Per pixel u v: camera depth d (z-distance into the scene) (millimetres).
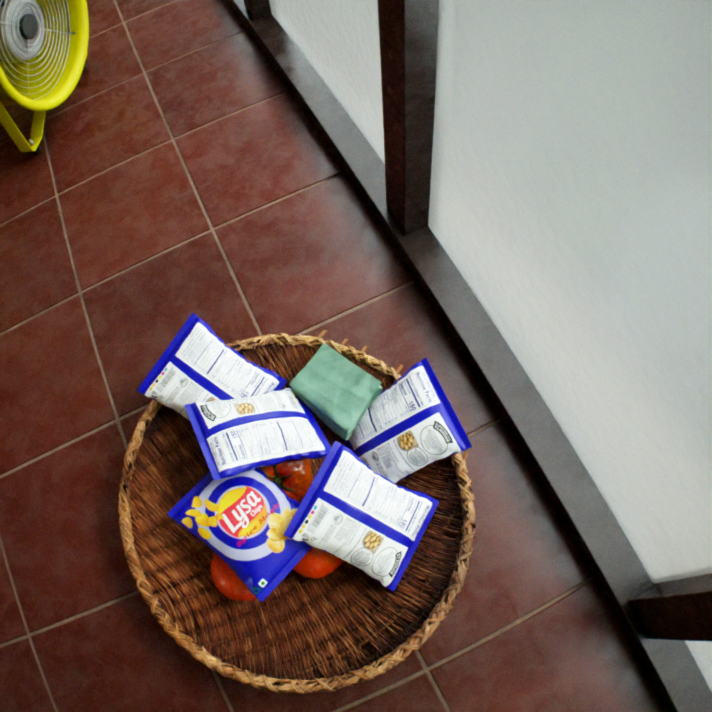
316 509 682
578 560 746
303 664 668
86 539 804
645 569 690
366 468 713
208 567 757
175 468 798
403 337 898
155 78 1196
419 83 651
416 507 720
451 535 720
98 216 1045
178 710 699
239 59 1195
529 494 789
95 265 999
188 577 742
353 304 927
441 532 729
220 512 694
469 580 749
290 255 973
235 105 1133
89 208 1055
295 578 756
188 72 1193
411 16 561
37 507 827
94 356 925
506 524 775
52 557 795
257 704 699
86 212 1052
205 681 715
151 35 1270
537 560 751
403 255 926
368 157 990
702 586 509
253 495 706
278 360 834
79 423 879
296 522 682
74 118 1170
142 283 974
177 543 763
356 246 971
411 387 755
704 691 614
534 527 770
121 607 761
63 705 703
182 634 683
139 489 772
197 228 1012
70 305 969
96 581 778
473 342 837
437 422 735
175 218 1025
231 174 1056
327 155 1057
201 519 693
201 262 981
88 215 1048
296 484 758
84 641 742
